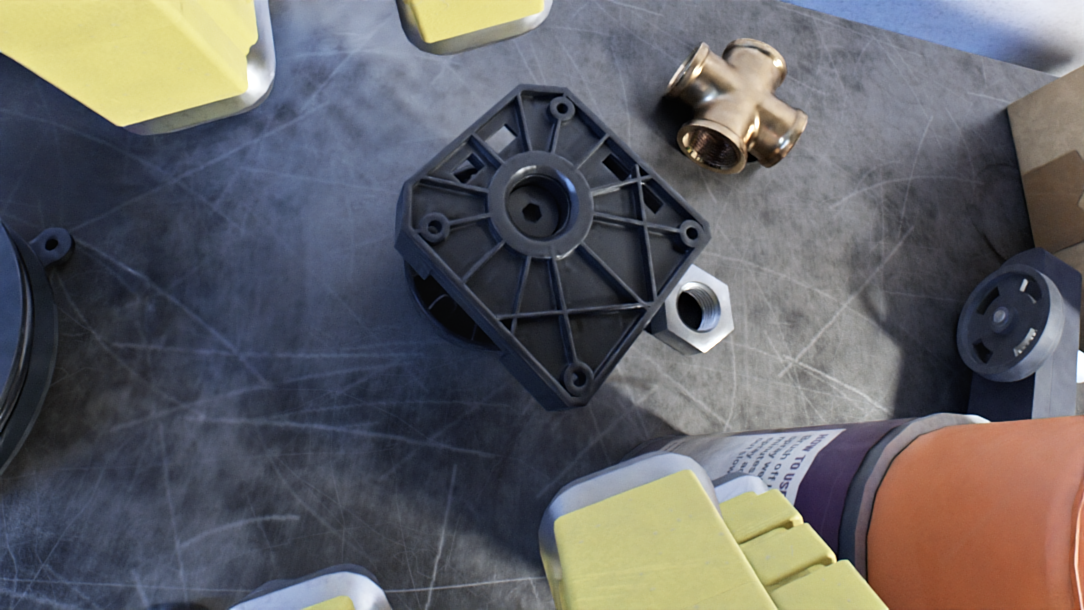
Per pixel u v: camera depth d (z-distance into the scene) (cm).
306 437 24.3
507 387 26.9
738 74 34.4
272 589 5.9
